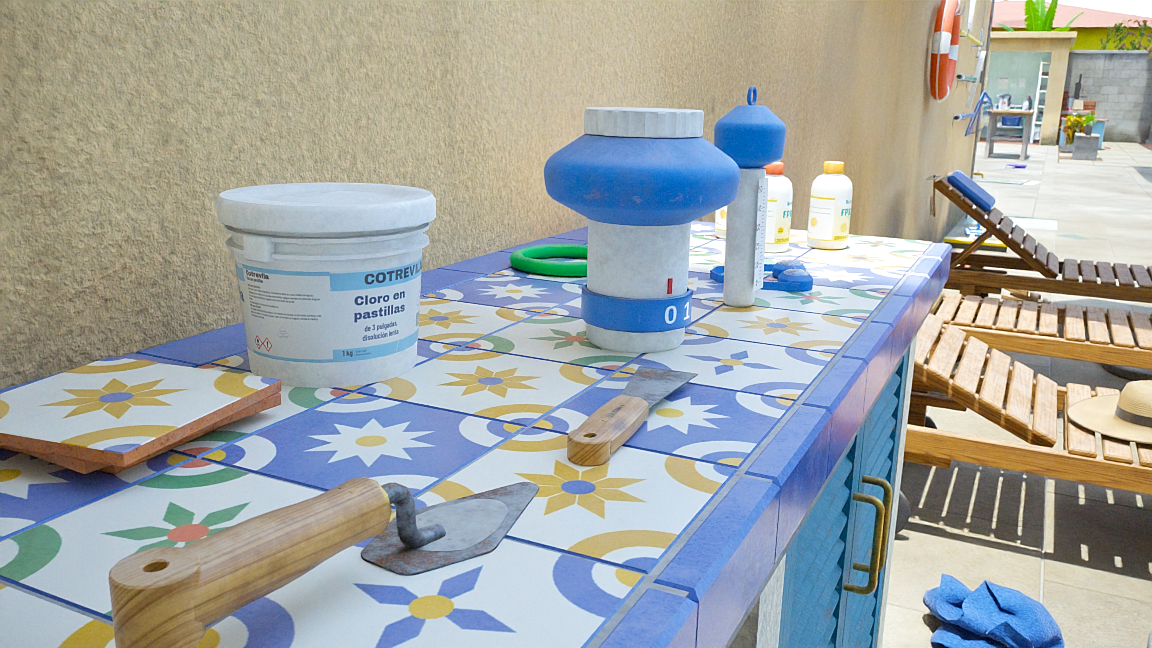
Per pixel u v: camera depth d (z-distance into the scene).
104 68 0.768
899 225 5.187
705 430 0.669
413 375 0.778
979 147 20.908
